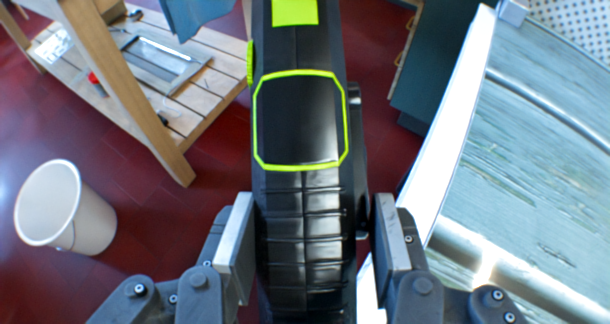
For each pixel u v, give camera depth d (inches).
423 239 8.31
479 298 2.49
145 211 37.53
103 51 18.81
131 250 34.86
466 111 10.69
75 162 41.15
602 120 10.72
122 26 45.93
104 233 33.29
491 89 11.19
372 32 55.67
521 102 10.92
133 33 43.71
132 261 34.17
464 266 7.77
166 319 2.76
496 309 2.35
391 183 39.79
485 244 8.06
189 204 38.15
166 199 38.43
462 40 27.16
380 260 3.46
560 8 13.16
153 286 2.82
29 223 27.56
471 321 2.43
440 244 8.11
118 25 46.22
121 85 22.03
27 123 45.46
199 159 41.44
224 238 3.49
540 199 8.74
